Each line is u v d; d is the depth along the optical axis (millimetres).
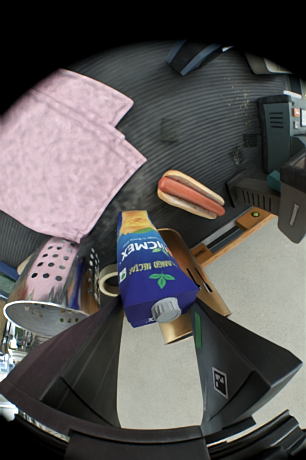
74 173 87
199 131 104
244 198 180
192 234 250
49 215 100
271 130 87
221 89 51
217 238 289
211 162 145
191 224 229
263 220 212
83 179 97
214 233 263
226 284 290
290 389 97
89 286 112
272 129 84
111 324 58
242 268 287
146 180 142
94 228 163
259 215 222
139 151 109
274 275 235
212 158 140
